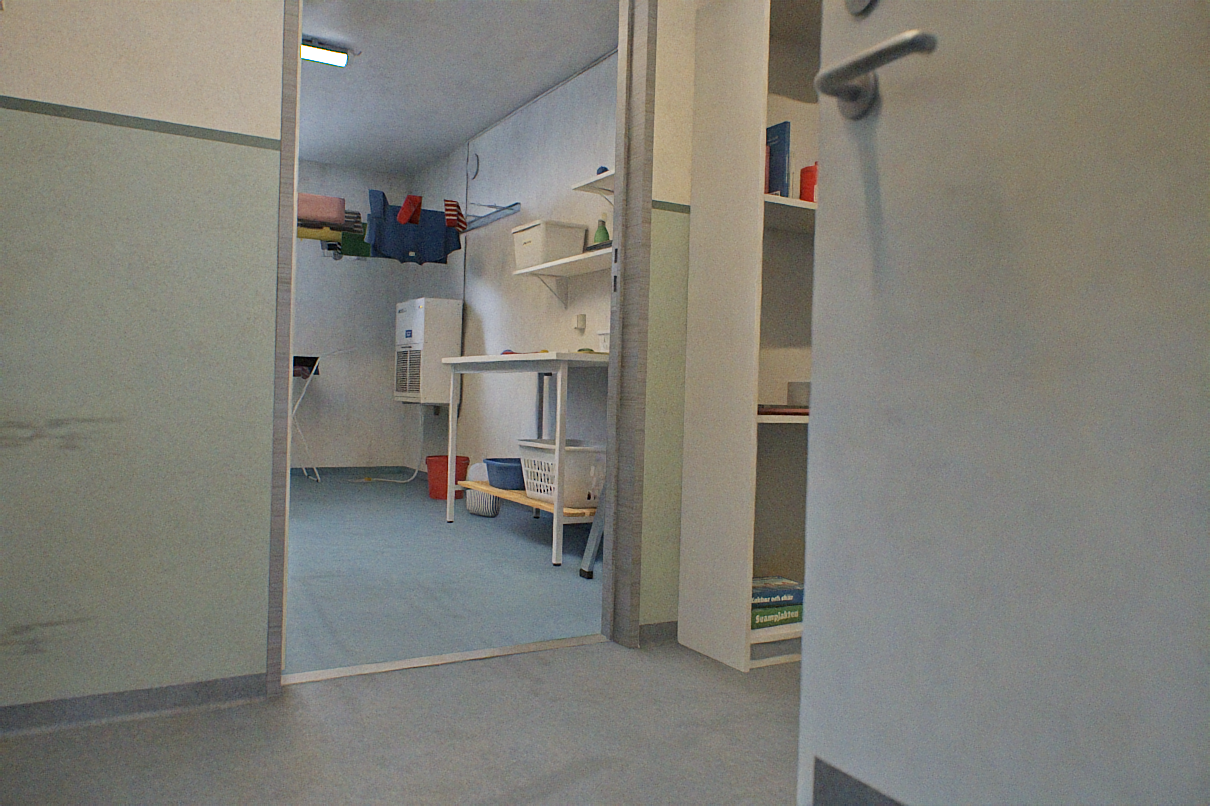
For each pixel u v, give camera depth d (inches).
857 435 35.46
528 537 167.98
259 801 59.21
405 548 152.86
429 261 217.42
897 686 33.34
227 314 75.88
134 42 71.95
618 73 101.42
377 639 97.71
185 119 73.94
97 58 70.68
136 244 72.32
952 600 31.22
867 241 35.21
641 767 66.38
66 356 70.05
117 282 71.70
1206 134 24.16
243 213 76.34
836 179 36.84
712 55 96.71
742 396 91.03
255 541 77.42
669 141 98.23
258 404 77.30
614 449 99.56
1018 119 29.31
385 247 211.72
